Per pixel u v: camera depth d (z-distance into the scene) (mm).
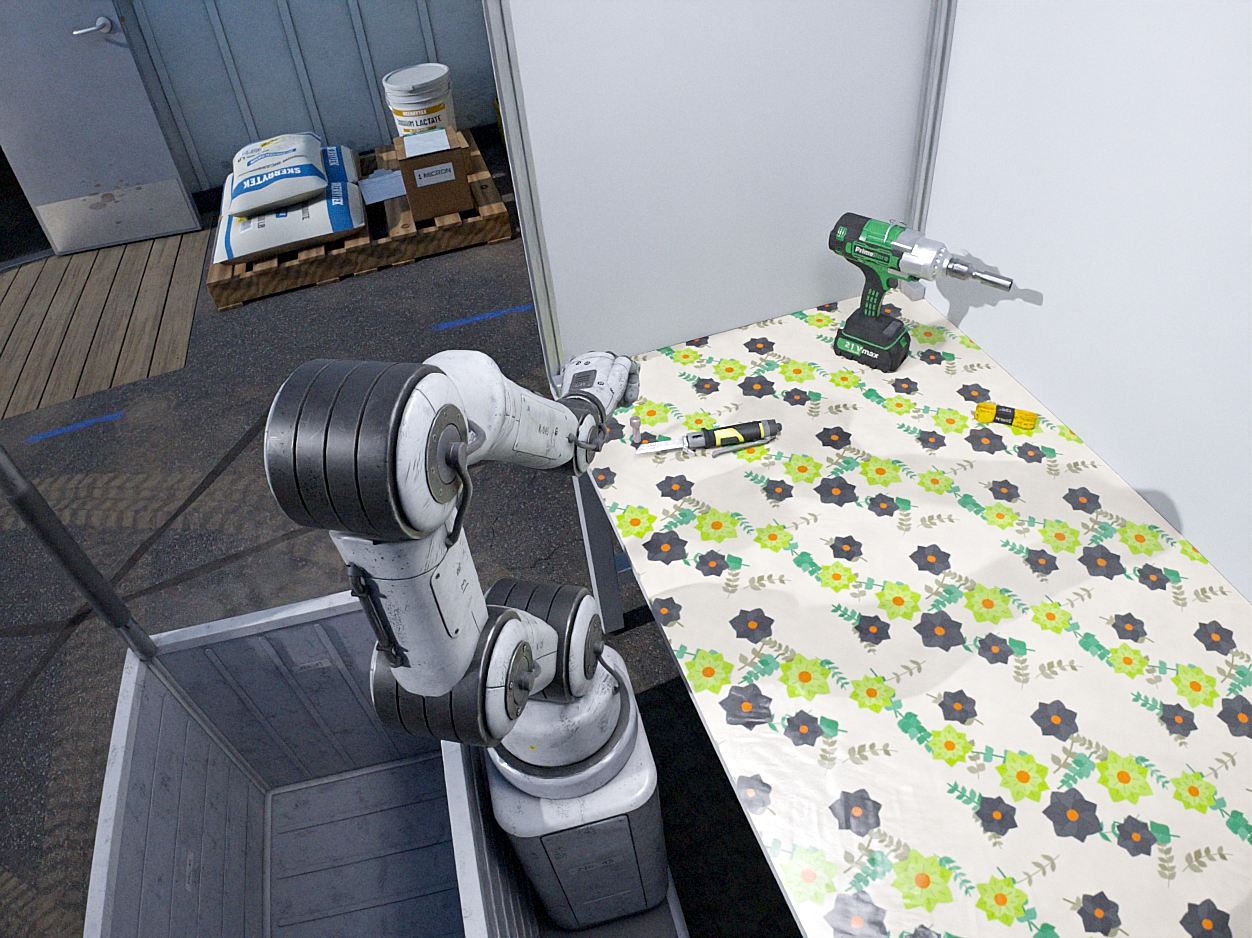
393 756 1485
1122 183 1030
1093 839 809
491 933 875
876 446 1277
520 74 1105
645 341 1478
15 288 3482
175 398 2731
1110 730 899
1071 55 1041
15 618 2047
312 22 3488
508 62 1067
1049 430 1276
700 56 1175
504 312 2961
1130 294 1075
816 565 1115
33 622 2035
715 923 1433
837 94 1290
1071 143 1094
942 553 1113
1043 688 949
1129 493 1165
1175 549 1082
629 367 1095
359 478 468
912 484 1212
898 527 1153
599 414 1013
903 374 1402
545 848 1005
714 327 1513
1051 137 1127
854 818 856
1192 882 760
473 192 3417
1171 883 763
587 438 924
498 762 986
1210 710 901
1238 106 830
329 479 473
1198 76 867
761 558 1131
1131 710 914
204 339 2993
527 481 2316
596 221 1292
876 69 1283
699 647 1033
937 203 1437
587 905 1183
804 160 1350
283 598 2059
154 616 2035
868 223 1287
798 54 1223
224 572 2135
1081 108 1056
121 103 3237
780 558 1128
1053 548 1103
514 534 2173
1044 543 1111
